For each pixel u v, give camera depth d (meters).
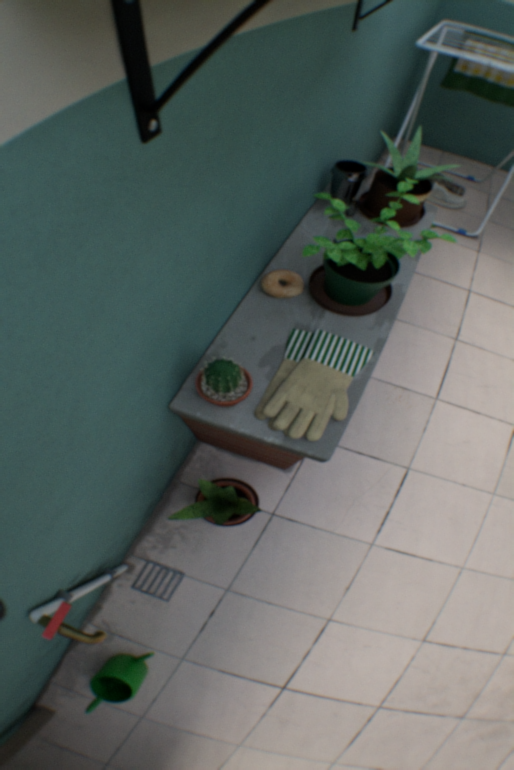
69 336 0.341
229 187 0.472
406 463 1.171
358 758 0.730
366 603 0.984
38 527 0.449
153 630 0.940
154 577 1.009
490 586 0.994
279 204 0.711
